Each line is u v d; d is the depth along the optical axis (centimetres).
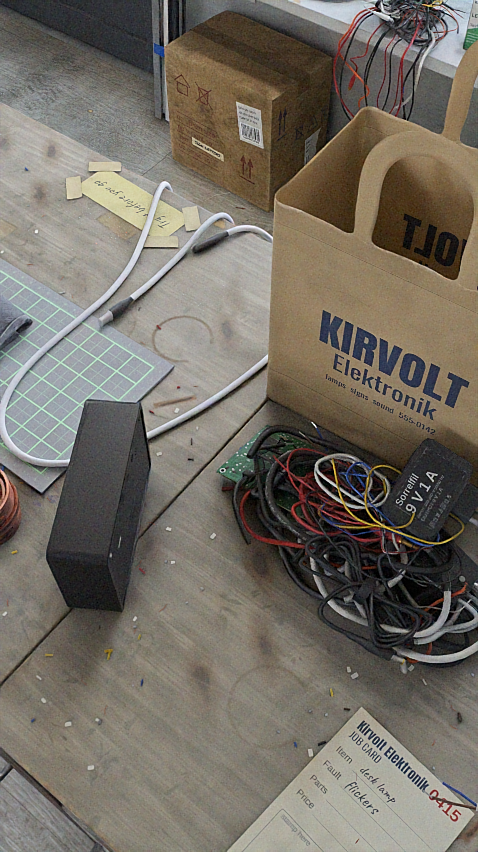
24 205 93.2
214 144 229.7
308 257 60.6
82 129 255.6
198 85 218.3
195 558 68.3
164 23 233.8
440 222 68.6
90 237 90.2
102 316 81.7
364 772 58.6
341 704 61.5
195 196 237.7
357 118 64.7
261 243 89.7
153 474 73.0
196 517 70.5
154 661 63.4
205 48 217.2
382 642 59.5
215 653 63.8
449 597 61.2
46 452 73.8
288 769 58.9
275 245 61.7
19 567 67.8
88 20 272.3
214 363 80.2
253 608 65.9
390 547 61.4
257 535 67.9
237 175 231.8
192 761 59.2
